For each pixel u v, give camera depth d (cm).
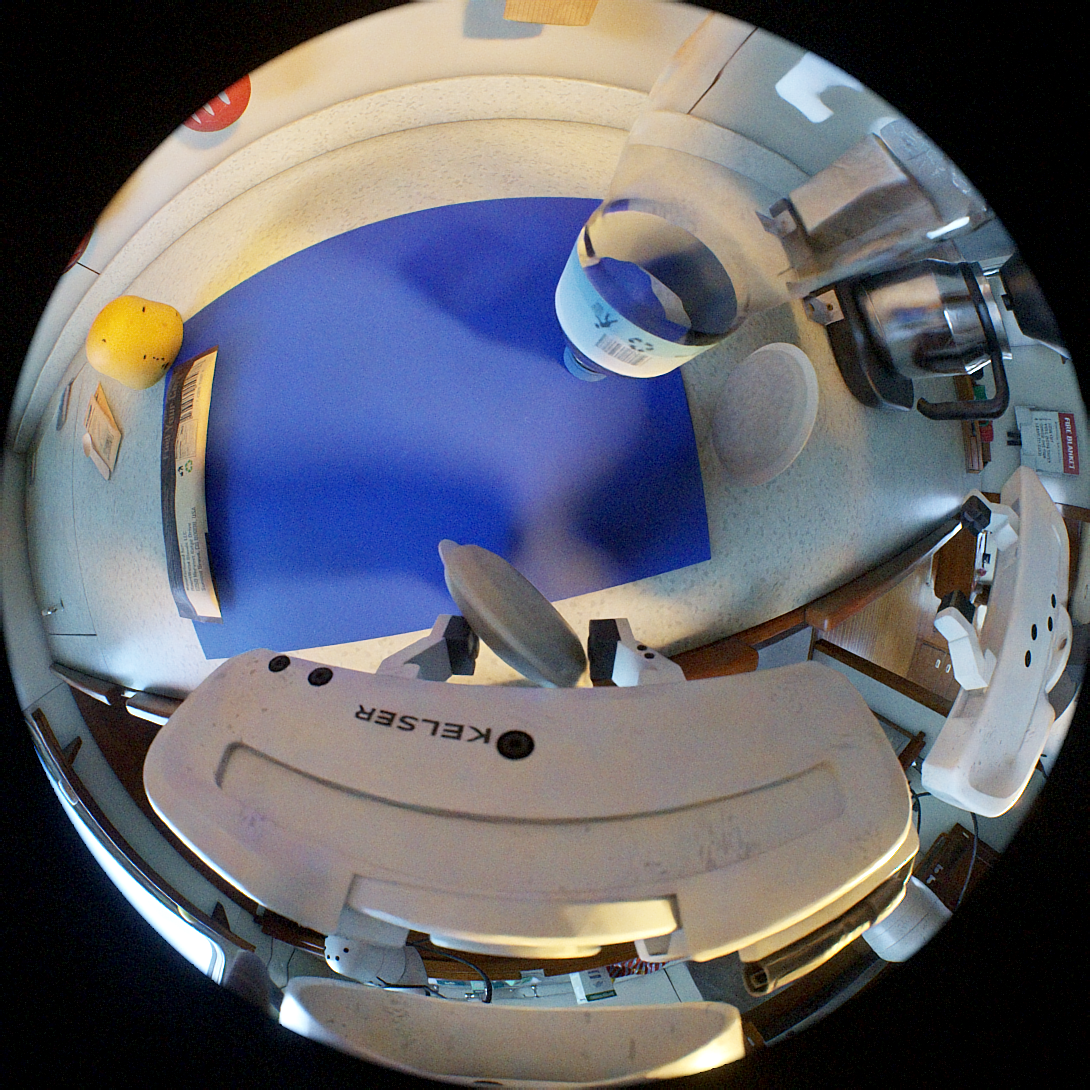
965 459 34.5
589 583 19.5
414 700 7.4
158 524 13.6
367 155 11.8
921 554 24.1
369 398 16.0
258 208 10.5
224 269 11.4
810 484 22.0
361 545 17.0
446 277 15.6
